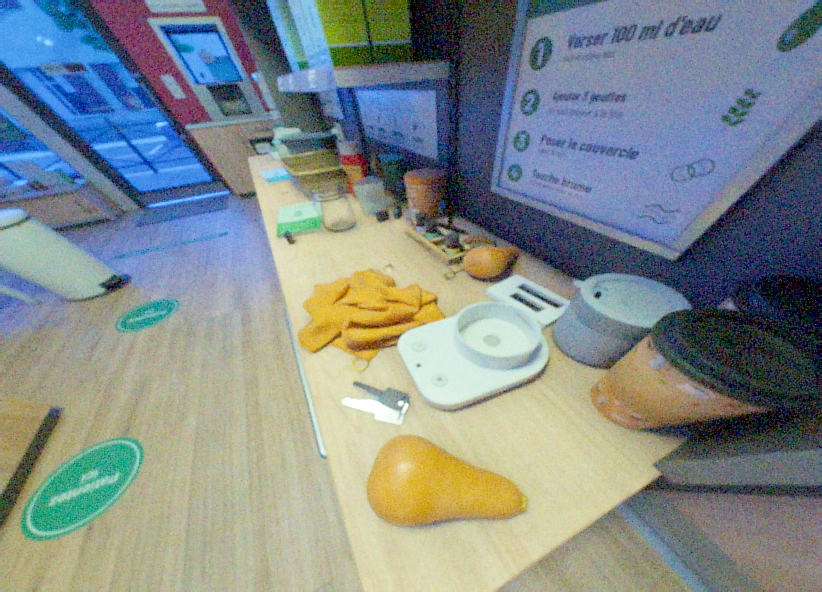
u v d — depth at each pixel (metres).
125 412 1.147
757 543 0.485
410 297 0.378
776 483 0.148
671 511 0.643
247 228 2.581
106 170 2.901
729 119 0.218
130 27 2.194
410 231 0.558
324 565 0.742
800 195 0.209
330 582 0.716
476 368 0.286
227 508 0.859
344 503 0.223
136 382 1.265
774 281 0.195
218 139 2.738
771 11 0.180
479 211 0.586
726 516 0.515
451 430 0.262
